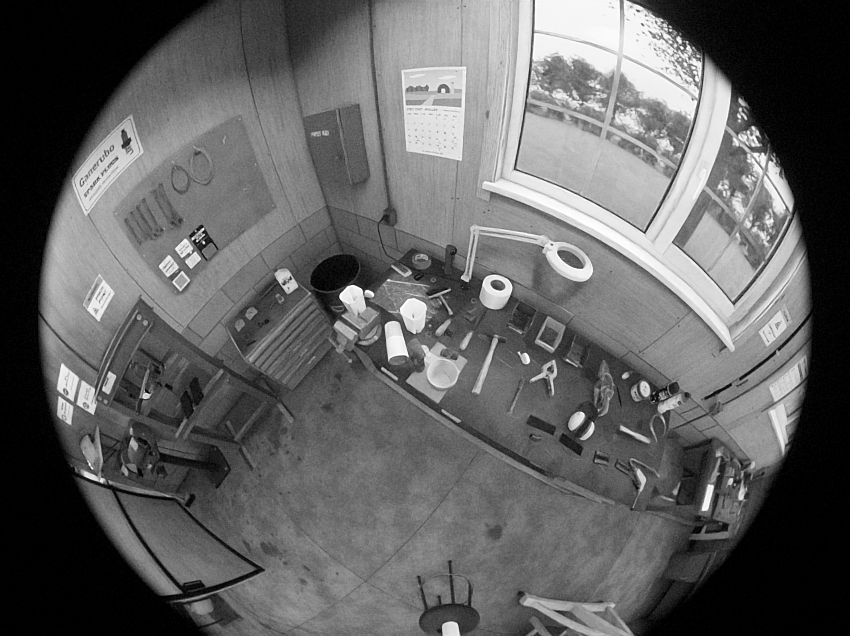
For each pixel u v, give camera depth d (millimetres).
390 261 1731
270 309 1387
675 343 628
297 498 1258
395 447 1554
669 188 381
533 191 767
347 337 911
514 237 816
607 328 904
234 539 855
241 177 921
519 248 963
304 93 808
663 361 729
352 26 363
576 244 757
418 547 1087
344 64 578
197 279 990
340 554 1008
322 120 794
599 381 869
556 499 1217
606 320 882
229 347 1438
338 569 914
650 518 802
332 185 1419
